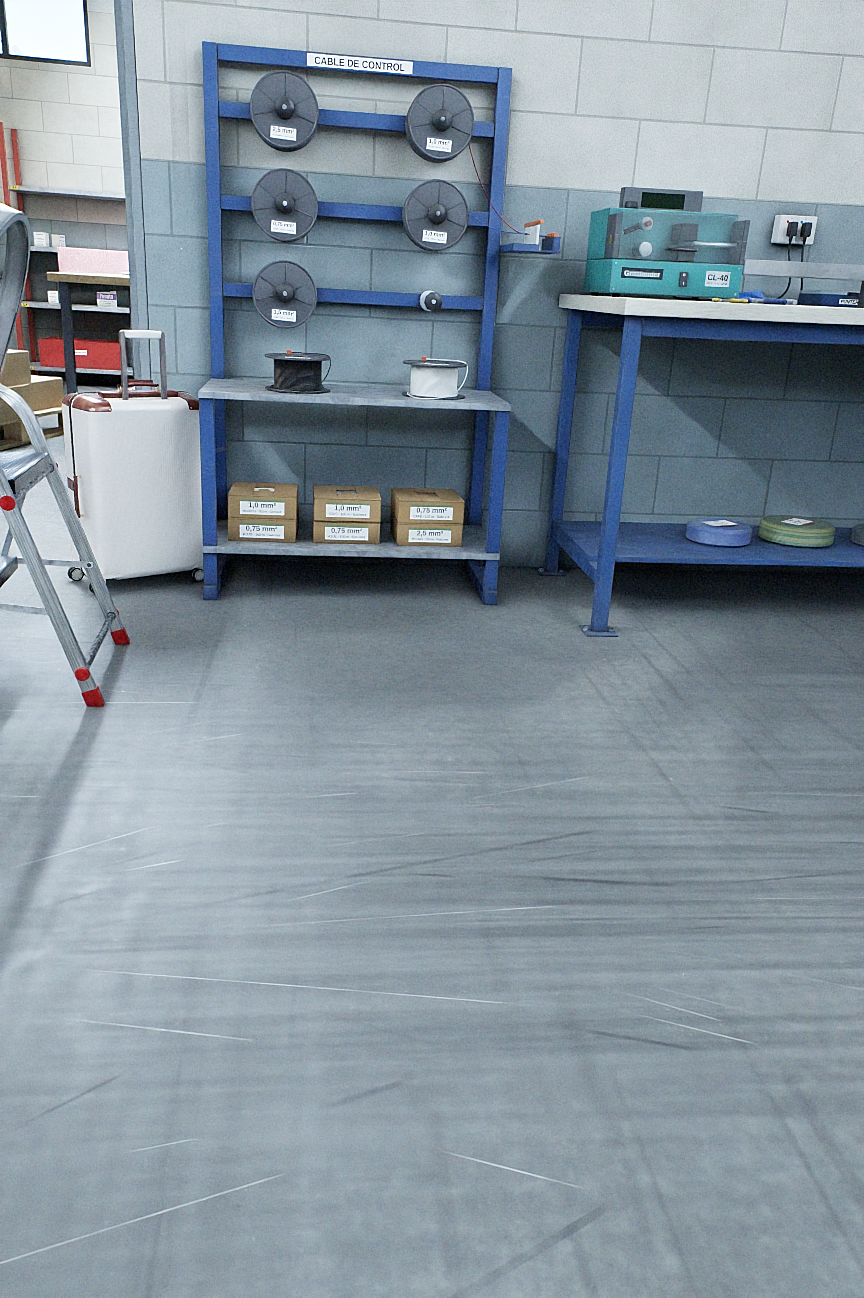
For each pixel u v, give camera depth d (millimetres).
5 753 2030
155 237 3125
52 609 2178
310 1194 1095
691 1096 1256
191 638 2720
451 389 3023
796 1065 1318
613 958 1504
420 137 2961
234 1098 1214
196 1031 1317
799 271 2959
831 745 2275
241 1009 1359
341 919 1559
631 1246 1058
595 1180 1131
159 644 2663
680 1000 1424
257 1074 1252
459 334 3312
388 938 1521
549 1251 1047
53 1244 1029
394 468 3435
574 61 3087
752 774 2114
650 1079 1279
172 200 3097
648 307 2606
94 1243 1032
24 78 7737
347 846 1760
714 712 2420
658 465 3527
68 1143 1144
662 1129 1205
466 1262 1030
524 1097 1239
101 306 8047
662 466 3530
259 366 3280
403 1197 1097
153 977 1412
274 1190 1098
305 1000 1382
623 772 2090
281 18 2972
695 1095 1258
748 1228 1087
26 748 2055
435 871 1700
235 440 3350
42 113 7822
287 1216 1069
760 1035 1367
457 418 3401
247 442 3356
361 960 1468
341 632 2830
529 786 2009
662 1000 1422
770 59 3143
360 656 2656
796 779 2103
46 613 2198
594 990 1433
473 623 2967
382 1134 1175
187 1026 1325
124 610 2913
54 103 7808
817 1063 1324
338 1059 1282
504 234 3226
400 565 3537
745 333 2701
